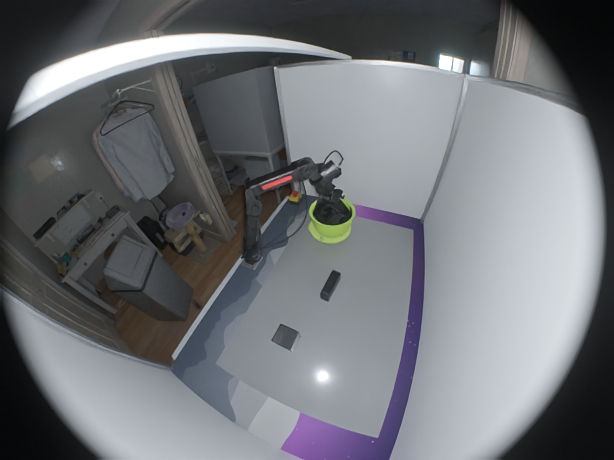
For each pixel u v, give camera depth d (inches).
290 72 31.17
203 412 16.08
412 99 25.96
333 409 18.55
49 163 32.86
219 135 77.67
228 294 33.21
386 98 27.98
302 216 46.67
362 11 82.69
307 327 27.78
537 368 4.12
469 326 13.03
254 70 50.94
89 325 35.04
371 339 25.07
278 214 48.12
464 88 19.79
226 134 75.66
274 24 109.43
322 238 40.32
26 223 27.65
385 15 80.17
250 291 33.42
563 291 4.31
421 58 91.95
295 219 46.15
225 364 23.96
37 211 31.50
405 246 36.70
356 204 47.91
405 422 14.81
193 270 71.47
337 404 19.00
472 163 19.24
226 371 23.23
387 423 15.93
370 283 32.01
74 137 39.41
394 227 40.83
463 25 60.03
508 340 7.49
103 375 9.31
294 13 88.07
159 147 50.57
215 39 5.53
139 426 7.12
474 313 13.02
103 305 50.80
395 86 25.78
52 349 6.01
